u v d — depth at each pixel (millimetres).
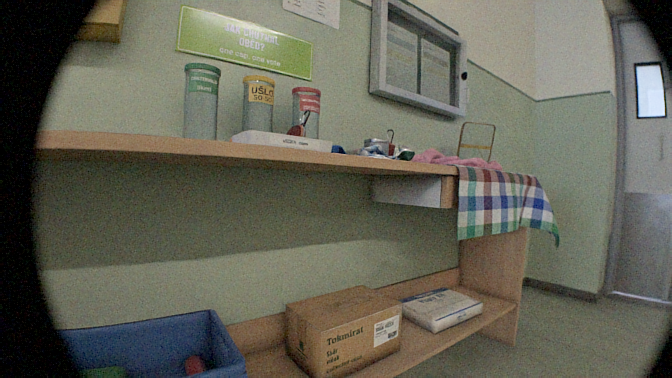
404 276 1279
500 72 1702
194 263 752
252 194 839
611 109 1728
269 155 498
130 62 619
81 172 577
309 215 961
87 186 588
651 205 1759
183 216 728
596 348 1229
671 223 1650
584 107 1817
